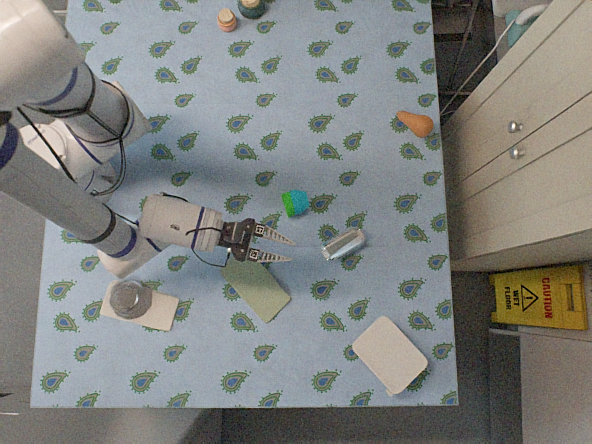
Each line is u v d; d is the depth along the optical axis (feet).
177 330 4.241
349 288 4.328
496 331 6.631
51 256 4.352
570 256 4.662
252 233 3.379
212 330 4.244
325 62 4.750
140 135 3.930
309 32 4.811
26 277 6.986
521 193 3.885
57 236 4.388
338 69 4.737
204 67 4.725
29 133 3.599
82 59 2.008
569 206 3.163
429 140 4.606
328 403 4.137
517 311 6.258
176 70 4.716
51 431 4.121
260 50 4.767
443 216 4.465
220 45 4.773
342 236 4.214
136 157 4.541
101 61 4.727
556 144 3.329
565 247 3.911
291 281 4.334
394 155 4.573
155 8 4.846
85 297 4.286
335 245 4.184
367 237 4.419
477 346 6.871
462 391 6.750
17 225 7.132
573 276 5.185
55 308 4.264
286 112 4.644
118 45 4.762
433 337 4.253
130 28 4.800
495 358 6.605
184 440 4.123
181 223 3.120
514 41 4.620
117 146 3.757
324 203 4.476
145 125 3.854
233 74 4.714
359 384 4.170
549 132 3.422
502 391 6.330
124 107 3.478
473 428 6.655
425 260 4.384
